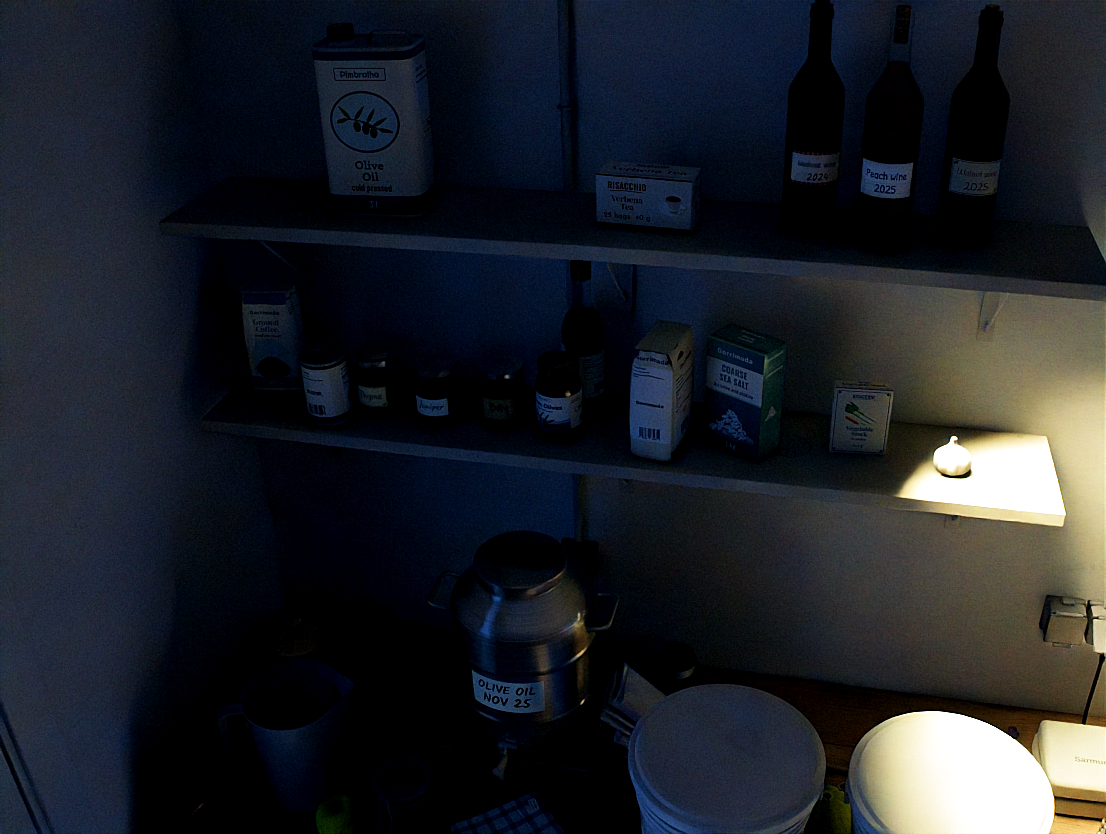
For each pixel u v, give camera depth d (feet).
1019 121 4.793
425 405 5.640
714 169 5.251
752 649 6.647
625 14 4.988
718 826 4.654
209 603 6.392
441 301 5.973
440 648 6.970
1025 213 4.986
